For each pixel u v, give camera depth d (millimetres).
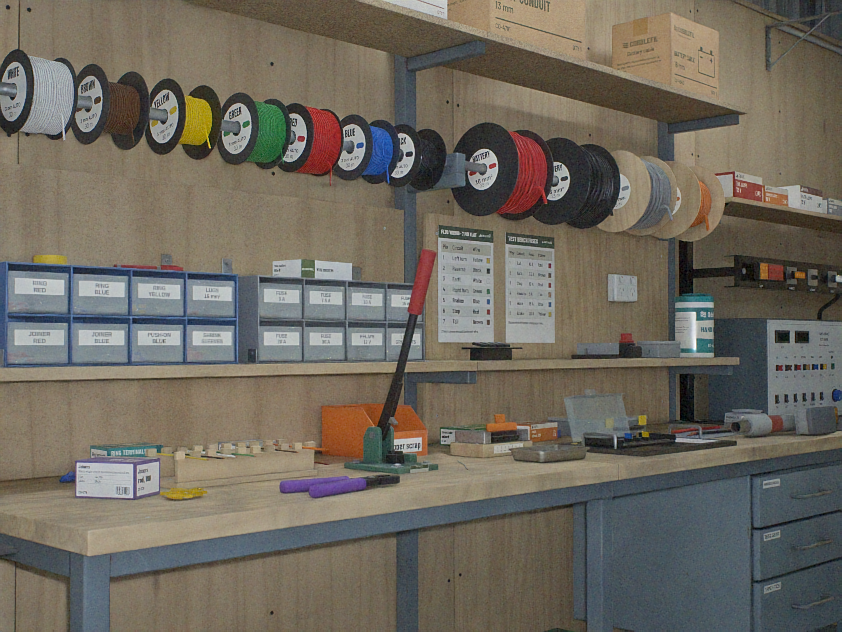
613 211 3155
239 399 2412
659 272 3561
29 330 1894
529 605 3182
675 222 3311
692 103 3311
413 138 2526
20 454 2065
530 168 2730
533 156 2744
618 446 2562
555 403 3178
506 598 3113
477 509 2073
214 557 1664
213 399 2365
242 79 2511
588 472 2264
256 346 2231
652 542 2980
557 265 3195
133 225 2239
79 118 2036
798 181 4373
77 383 2148
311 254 2560
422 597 2883
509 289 3043
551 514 3259
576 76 2979
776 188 3841
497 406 3003
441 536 2936
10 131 1920
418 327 2568
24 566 2134
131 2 2317
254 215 2449
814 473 2990
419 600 2875
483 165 2747
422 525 1972
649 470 2417
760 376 3573
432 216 2840
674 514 2934
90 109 2009
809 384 3762
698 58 3313
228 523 1647
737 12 4063
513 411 3049
